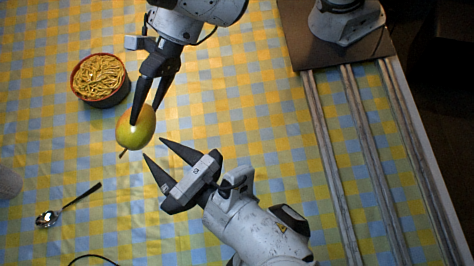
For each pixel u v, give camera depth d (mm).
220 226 630
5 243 1011
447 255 890
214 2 598
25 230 1020
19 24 1299
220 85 1147
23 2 1337
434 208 938
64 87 1187
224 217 620
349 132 1058
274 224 617
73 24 1281
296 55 1126
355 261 905
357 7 1039
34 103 1173
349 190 996
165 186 706
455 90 1981
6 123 1153
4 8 1333
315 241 954
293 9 1191
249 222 619
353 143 1045
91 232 1005
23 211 1041
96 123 1129
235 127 1090
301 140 1060
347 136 1054
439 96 1975
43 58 1236
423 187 955
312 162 1033
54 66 1221
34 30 1284
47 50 1248
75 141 1112
